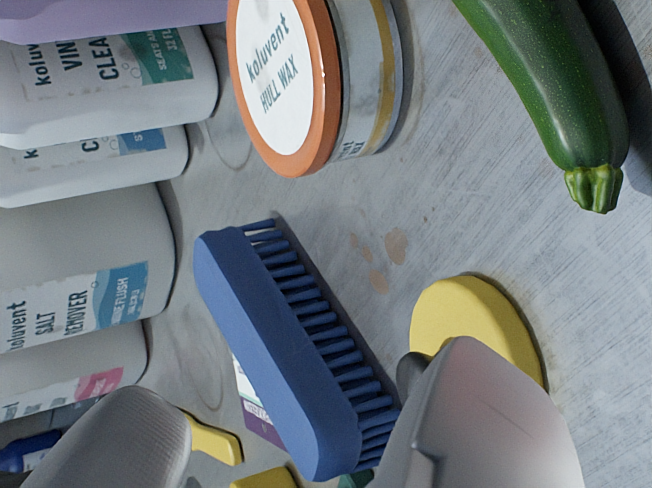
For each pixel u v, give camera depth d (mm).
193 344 1023
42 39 691
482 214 543
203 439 1023
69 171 857
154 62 788
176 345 1074
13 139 762
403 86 582
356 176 654
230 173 838
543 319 517
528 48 421
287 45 579
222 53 798
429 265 600
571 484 125
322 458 653
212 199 887
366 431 669
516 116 500
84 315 1006
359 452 667
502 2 426
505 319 527
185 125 906
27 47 757
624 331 466
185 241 975
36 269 937
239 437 963
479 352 137
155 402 191
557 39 417
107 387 1197
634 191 441
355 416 661
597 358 487
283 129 608
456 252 572
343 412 661
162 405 191
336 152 589
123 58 780
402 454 113
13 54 750
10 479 2081
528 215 509
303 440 662
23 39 684
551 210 492
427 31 550
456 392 124
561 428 136
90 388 1172
